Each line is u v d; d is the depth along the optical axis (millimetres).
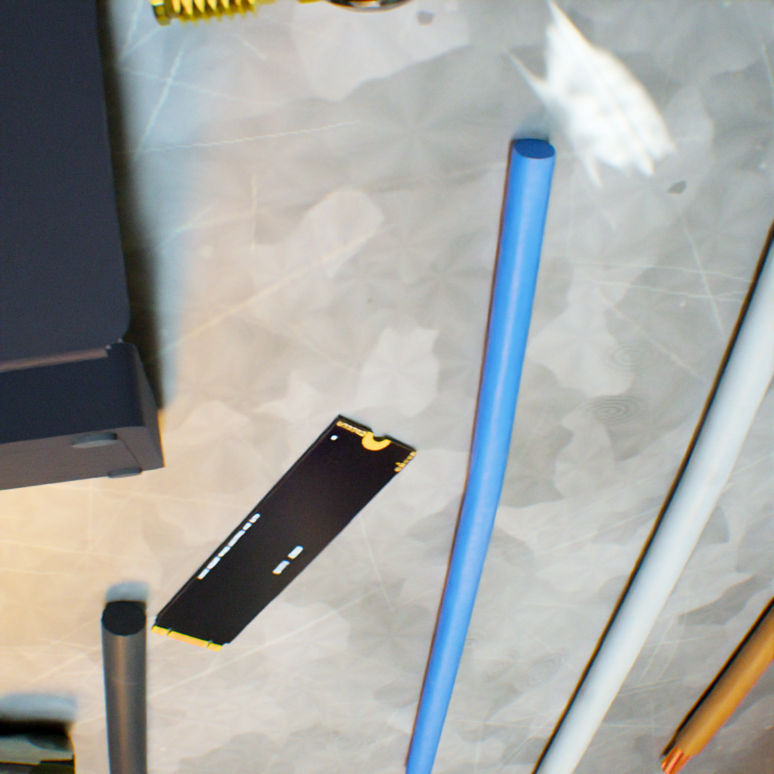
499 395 237
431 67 193
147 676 287
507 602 298
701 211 226
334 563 272
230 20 163
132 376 163
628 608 302
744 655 339
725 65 204
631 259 231
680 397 261
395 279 221
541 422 256
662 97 206
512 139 206
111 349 162
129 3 173
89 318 155
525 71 197
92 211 154
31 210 153
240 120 192
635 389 256
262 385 231
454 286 225
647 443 269
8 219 152
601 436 264
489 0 186
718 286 241
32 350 154
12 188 152
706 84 206
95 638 273
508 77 197
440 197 211
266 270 213
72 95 152
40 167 152
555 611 306
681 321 245
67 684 283
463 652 309
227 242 207
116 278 155
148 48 179
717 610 327
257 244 209
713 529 299
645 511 286
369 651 300
